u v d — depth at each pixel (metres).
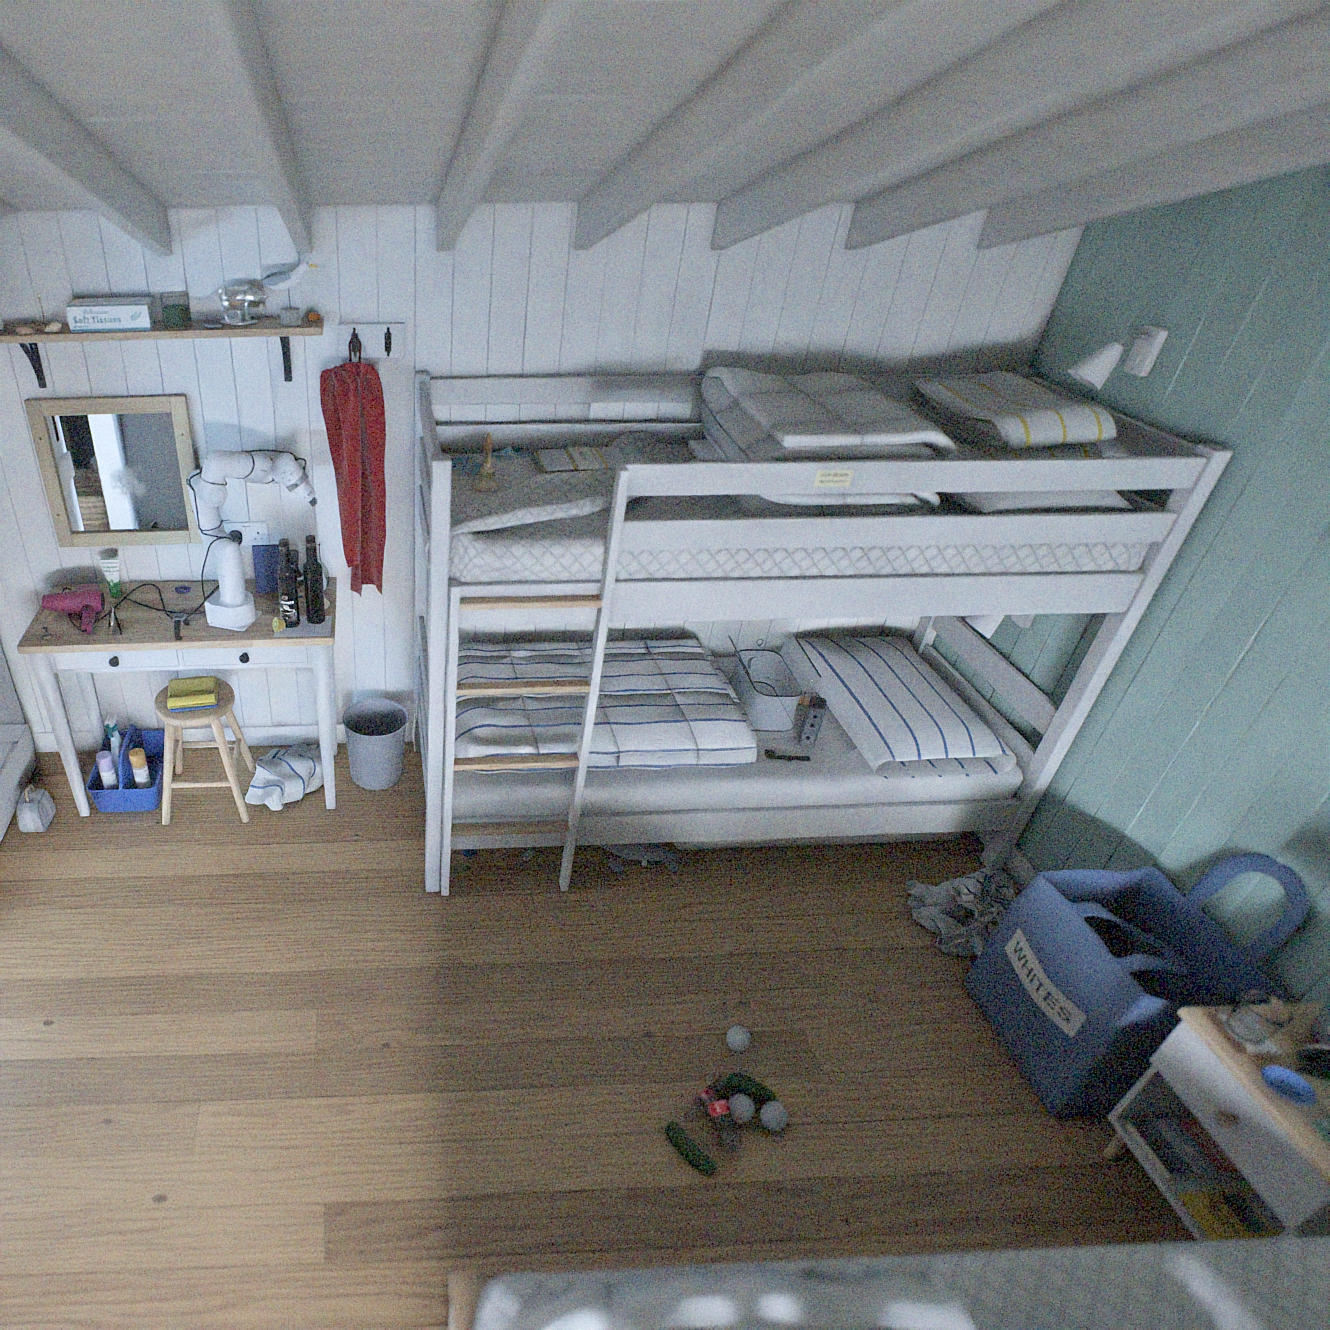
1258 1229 1.905
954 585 2.315
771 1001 2.550
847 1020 2.495
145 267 2.528
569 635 3.314
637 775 2.760
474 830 2.715
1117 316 2.456
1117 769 2.505
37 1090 2.336
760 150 1.971
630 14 1.265
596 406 2.816
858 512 2.285
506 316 2.646
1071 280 2.612
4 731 3.112
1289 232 1.994
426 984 2.611
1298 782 2.012
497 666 3.033
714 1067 2.381
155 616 2.901
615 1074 2.368
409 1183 2.134
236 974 2.643
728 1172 2.148
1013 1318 1.410
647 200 1.915
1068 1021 2.166
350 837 3.121
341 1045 2.446
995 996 2.438
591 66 1.461
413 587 3.171
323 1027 2.494
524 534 2.270
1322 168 1.920
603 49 1.390
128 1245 2.020
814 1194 2.103
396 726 3.369
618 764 2.754
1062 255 2.599
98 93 1.541
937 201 2.138
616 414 2.833
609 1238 2.027
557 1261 1.988
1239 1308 1.420
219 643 2.775
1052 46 1.267
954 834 3.041
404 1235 2.037
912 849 3.050
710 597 2.309
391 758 3.248
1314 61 1.283
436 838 2.765
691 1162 2.145
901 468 2.121
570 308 2.639
